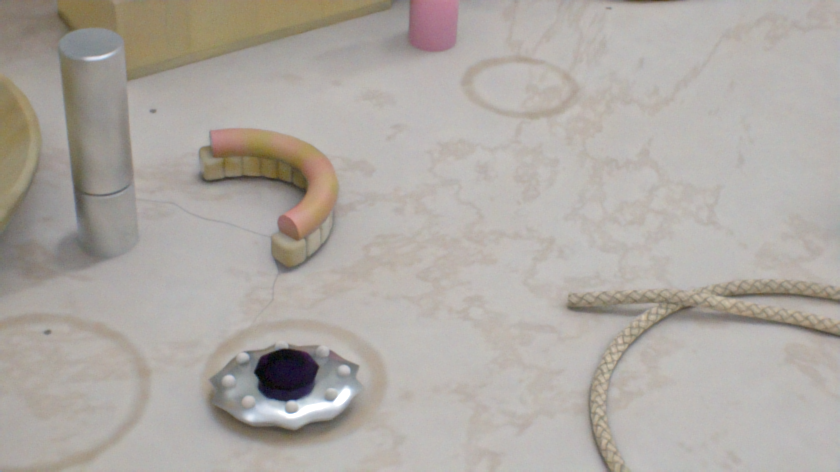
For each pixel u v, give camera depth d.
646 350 0.436
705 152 0.522
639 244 0.477
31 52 0.549
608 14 0.598
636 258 0.471
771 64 0.574
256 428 0.401
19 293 0.440
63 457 0.388
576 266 0.466
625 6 0.604
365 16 0.585
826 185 0.510
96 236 0.451
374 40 0.570
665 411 0.415
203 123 0.518
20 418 0.398
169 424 0.400
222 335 0.430
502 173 0.504
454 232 0.476
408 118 0.528
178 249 0.461
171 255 0.458
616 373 0.427
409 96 0.539
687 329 0.444
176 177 0.491
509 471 0.394
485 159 0.510
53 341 0.424
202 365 0.419
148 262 0.455
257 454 0.393
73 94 0.422
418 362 0.426
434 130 0.522
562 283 0.458
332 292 0.449
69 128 0.432
